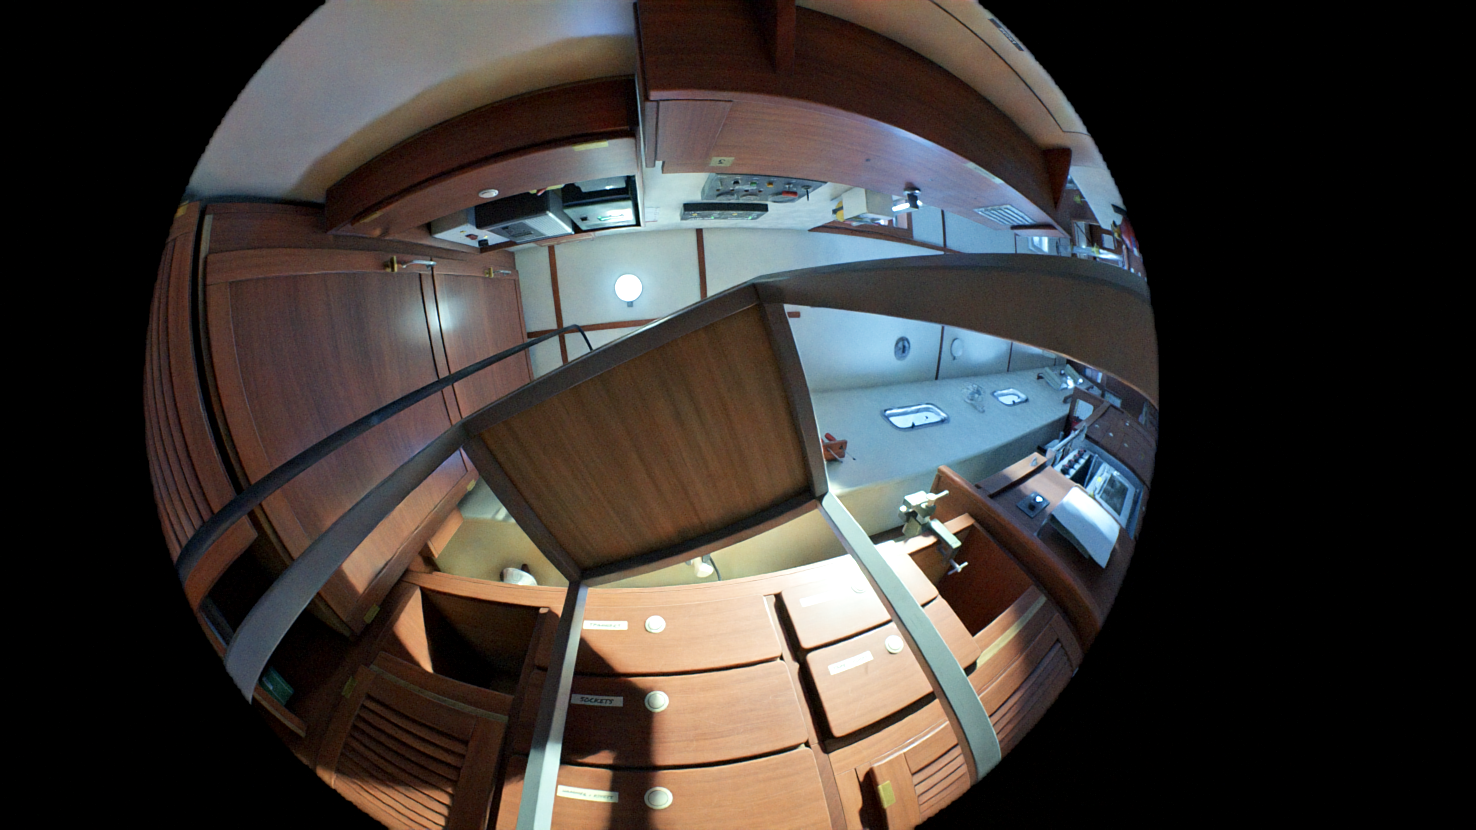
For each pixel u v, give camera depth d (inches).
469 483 31.17
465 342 33.22
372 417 2.60
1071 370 43.48
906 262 3.96
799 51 5.54
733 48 5.72
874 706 7.80
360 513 6.61
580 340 55.60
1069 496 10.00
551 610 17.31
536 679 12.19
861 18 4.06
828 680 10.39
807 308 53.68
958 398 50.06
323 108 4.36
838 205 28.21
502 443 14.88
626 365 13.63
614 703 11.06
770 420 14.54
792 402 13.56
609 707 10.82
